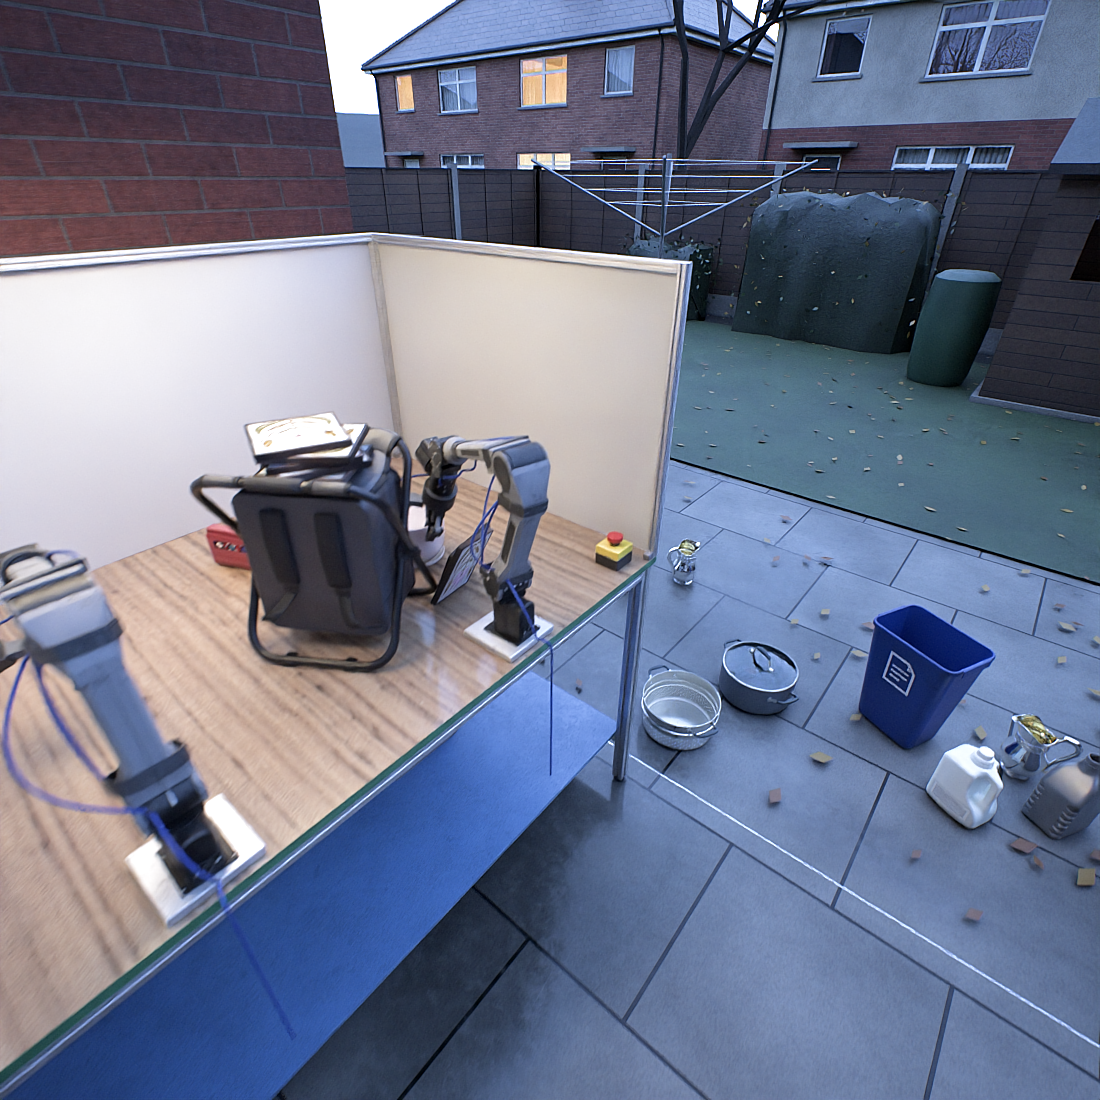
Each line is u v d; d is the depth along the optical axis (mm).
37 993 732
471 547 1104
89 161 1399
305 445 1037
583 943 1611
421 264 1699
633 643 1709
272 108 1647
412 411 2003
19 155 1309
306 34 1649
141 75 1417
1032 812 1917
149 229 1529
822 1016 1474
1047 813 1871
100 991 734
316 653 1252
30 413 1311
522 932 1634
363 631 1223
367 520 1080
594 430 1546
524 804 1706
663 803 1971
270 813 939
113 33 1356
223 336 1558
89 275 1308
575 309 1434
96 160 1407
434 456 1255
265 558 1152
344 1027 1450
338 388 1863
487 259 1541
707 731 2120
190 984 1324
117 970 754
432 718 1105
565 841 1857
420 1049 1414
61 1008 719
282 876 1528
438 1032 1442
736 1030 1449
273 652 1254
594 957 1583
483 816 1674
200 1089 1172
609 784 2031
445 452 1212
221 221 1646
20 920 803
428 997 1504
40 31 1270
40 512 1386
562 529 1695
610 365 1435
